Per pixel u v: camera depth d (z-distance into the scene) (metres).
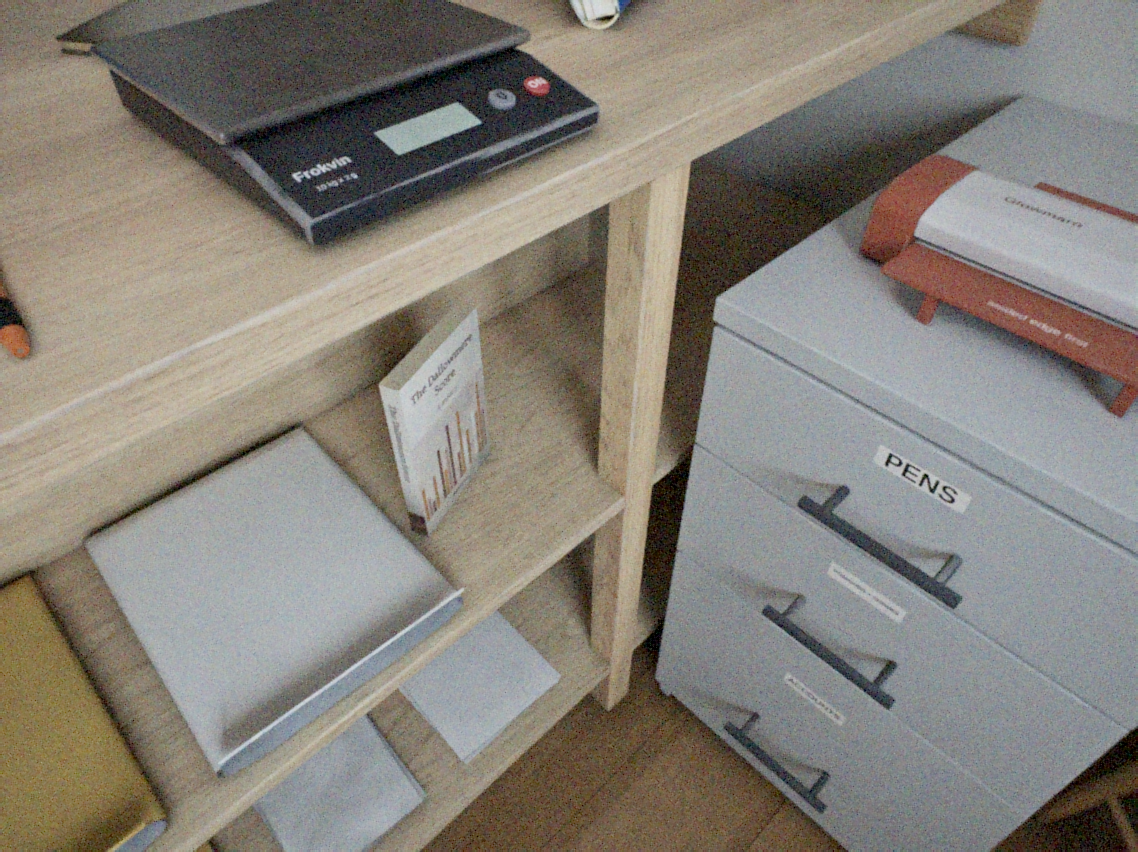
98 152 0.506
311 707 0.654
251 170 0.424
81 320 0.379
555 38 0.654
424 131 0.463
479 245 0.462
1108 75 0.901
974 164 0.835
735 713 1.011
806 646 0.746
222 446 0.834
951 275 0.624
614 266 0.644
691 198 1.265
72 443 0.346
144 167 0.491
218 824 0.598
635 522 0.867
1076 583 0.548
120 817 0.564
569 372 0.960
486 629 1.107
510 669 1.064
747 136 1.297
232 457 0.851
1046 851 1.035
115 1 0.723
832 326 0.635
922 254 0.646
